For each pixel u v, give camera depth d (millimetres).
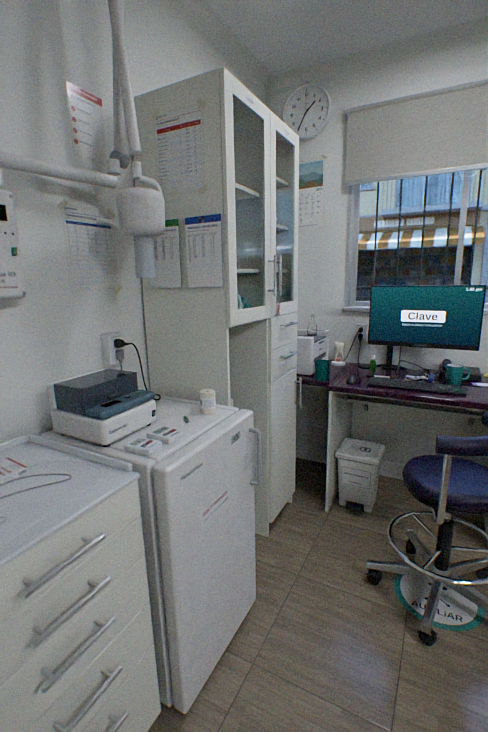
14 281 989
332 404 1966
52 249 1157
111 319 1391
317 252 2380
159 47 1477
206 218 1283
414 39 1870
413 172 2001
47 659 690
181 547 983
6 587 609
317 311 2459
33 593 654
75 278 1237
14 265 985
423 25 1769
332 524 1984
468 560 1551
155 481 927
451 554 1741
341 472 2087
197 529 1046
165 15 1488
